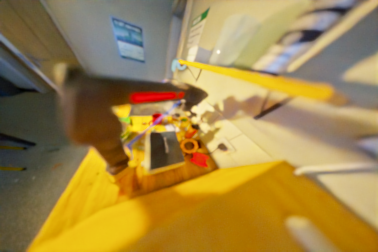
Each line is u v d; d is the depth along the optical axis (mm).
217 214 98
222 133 399
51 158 875
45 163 833
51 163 843
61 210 229
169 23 1330
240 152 318
